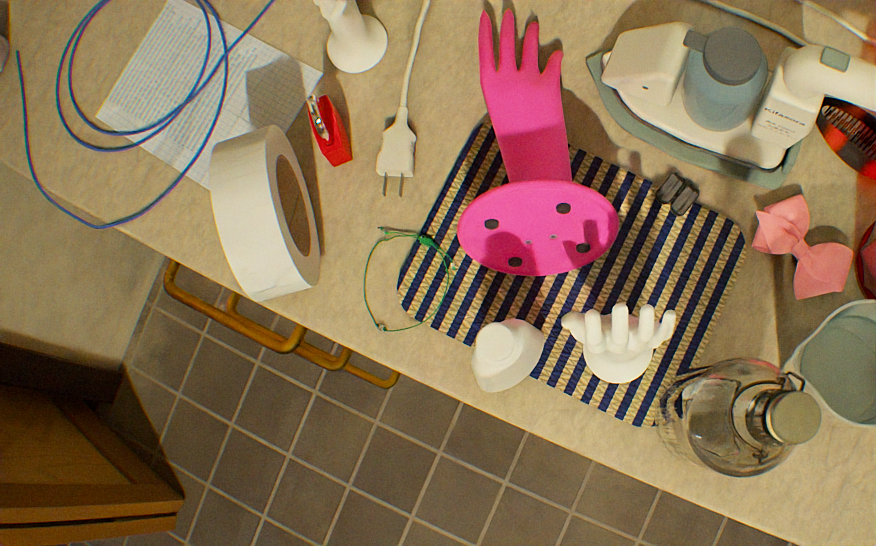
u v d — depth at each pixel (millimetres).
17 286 1142
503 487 1515
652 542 1498
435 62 740
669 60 654
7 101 739
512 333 566
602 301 702
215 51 742
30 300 1188
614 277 705
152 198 721
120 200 721
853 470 685
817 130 731
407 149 710
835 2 751
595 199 627
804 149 728
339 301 706
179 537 1493
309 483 1512
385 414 1533
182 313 1561
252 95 735
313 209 719
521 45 743
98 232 1324
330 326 703
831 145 722
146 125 731
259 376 1543
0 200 1035
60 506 1050
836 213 719
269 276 623
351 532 1498
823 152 728
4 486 949
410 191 721
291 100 734
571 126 731
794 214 701
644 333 572
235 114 732
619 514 1506
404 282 704
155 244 714
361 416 1534
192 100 734
